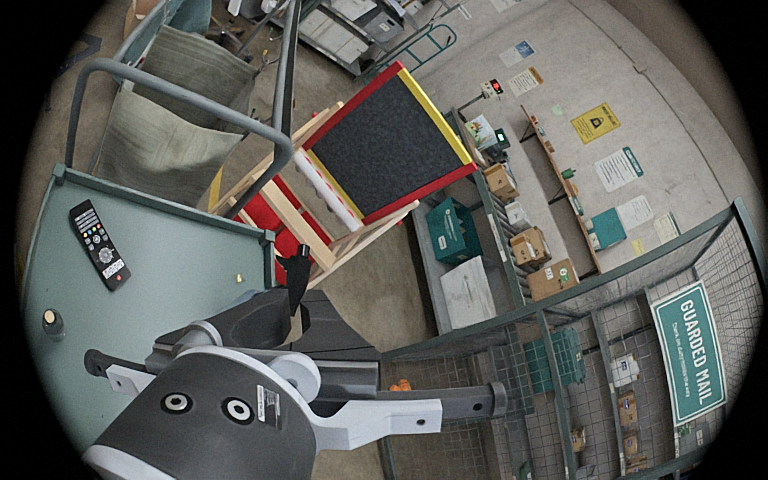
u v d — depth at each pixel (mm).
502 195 2467
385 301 2294
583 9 2634
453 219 2677
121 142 579
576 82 2639
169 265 518
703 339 794
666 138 1991
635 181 2163
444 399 102
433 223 2818
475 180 2458
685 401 774
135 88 763
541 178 2750
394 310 2328
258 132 640
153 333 445
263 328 161
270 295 176
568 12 2765
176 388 62
